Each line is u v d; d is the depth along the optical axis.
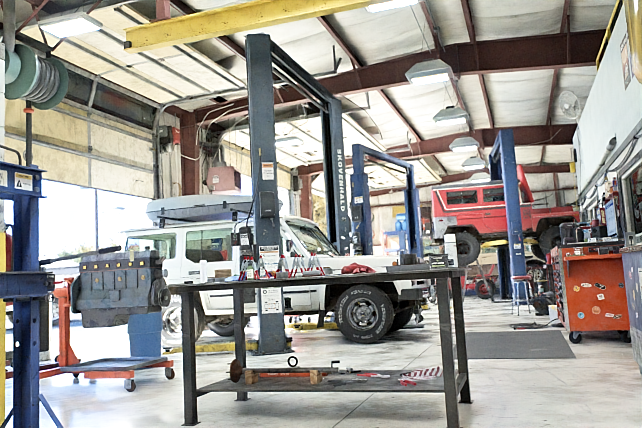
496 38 11.204
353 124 14.557
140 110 11.887
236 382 3.949
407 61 11.519
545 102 15.565
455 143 15.558
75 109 9.725
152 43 4.756
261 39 7.594
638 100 6.963
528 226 14.910
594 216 12.434
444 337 3.272
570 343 6.584
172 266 8.640
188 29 4.711
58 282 3.052
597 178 10.916
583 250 6.486
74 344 10.148
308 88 9.691
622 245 6.341
